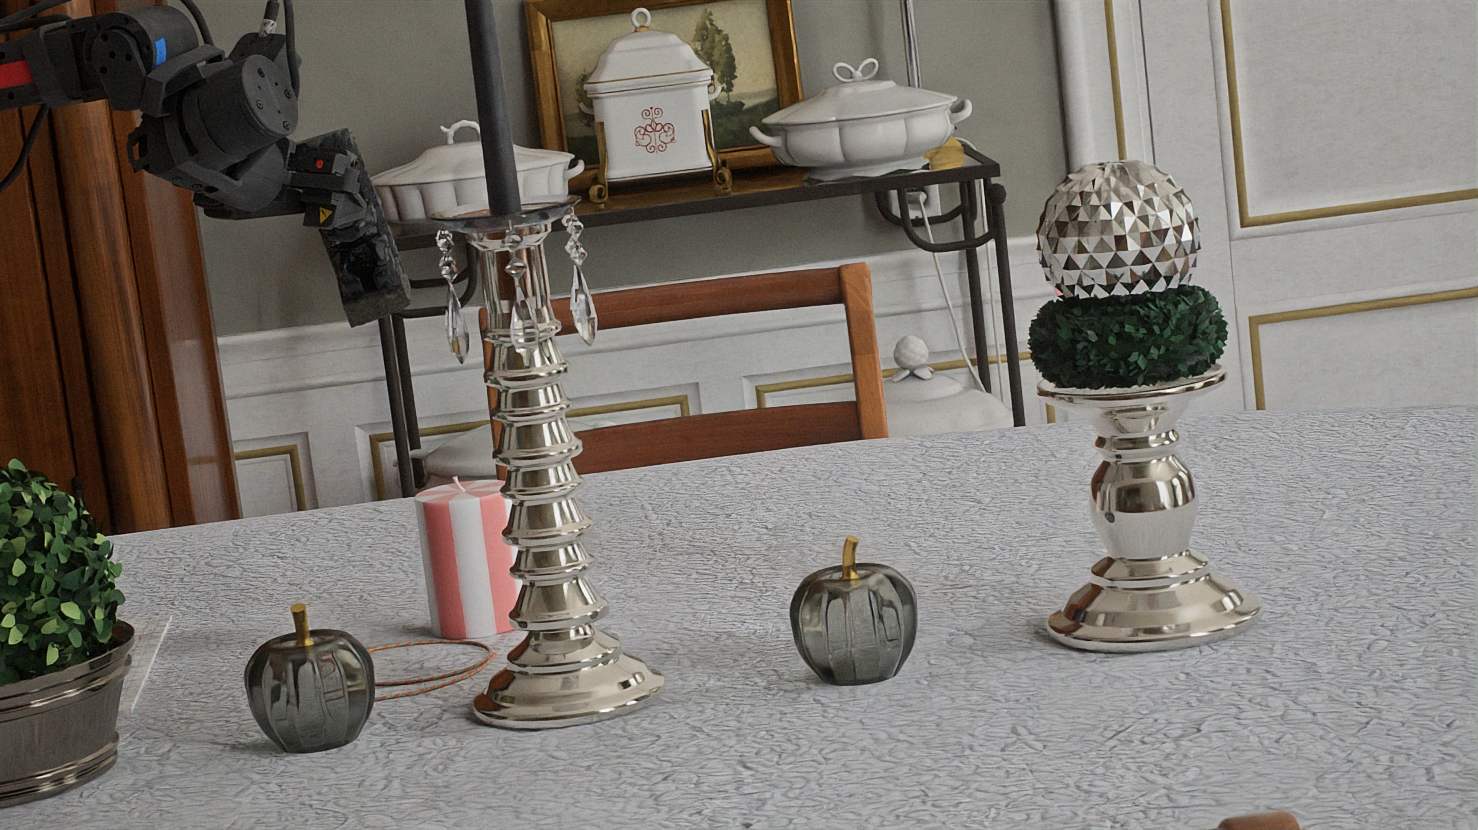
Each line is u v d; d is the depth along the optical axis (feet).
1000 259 13.898
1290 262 15.248
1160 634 6.397
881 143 13.787
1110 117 14.978
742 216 15.015
